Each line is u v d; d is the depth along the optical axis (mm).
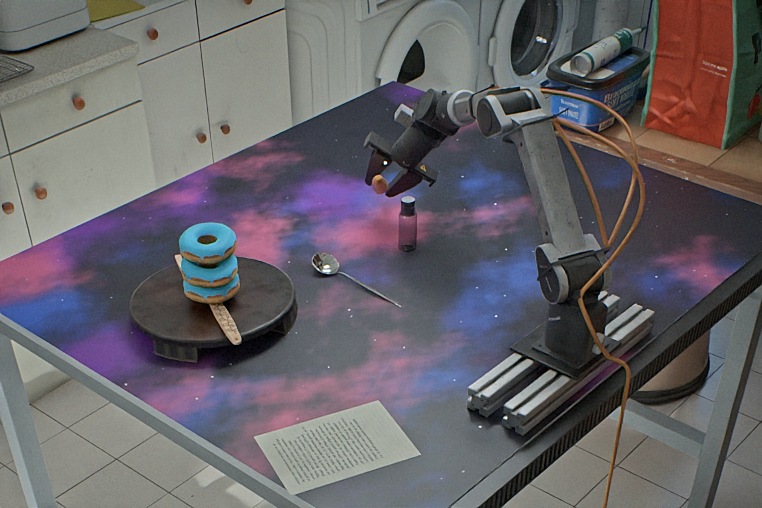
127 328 1887
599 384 1768
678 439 2583
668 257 2048
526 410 1646
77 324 1897
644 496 2745
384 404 1725
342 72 3313
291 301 1870
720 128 2467
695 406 3012
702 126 2490
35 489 2310
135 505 2733
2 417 2203
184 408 1721
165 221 2162
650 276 2000
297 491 1576
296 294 1963
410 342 1850
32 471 2280
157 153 3159
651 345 1844
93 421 2981
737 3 2296
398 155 2007
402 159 2007
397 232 2124
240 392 1751
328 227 2140
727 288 1974
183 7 3002
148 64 2996
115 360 1817
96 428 2958
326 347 1841
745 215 2164
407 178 2064
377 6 3209
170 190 2257
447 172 2309
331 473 1604
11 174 2603
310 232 2126
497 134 1684
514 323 1890
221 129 3294
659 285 1977
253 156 2370
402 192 2097
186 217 2173
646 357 1819
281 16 3294
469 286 1979
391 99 2586
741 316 2294
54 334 1875
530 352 1746
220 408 1721
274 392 1750
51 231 2766
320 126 2479
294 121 3560
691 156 2462
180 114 3160
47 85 2554
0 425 2970
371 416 1702
